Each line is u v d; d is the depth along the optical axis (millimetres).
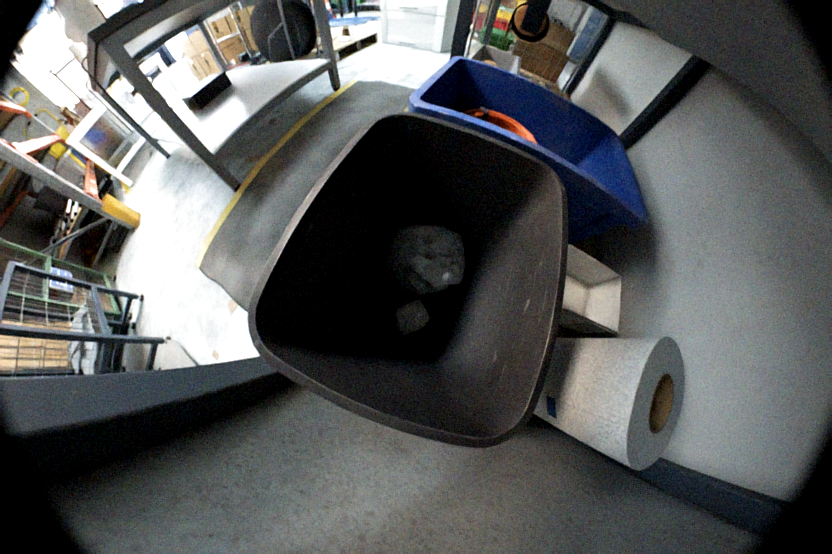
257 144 815
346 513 71
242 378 132
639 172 372
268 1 484
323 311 242
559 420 212
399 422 107
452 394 187
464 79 450
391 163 274
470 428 118
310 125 850
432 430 107
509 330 193
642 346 147
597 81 590
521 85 401
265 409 148
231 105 621
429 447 209
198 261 566
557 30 659
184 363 381
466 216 341
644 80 296
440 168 267
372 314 410
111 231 404
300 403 199
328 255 216
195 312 510
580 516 67
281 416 153
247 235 629
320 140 812
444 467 167
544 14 244
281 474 81
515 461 195
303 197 699
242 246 612
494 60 793
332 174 169
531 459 201
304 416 176
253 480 62
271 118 899
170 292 512
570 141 472
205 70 961
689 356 143
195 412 69
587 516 64
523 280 208
